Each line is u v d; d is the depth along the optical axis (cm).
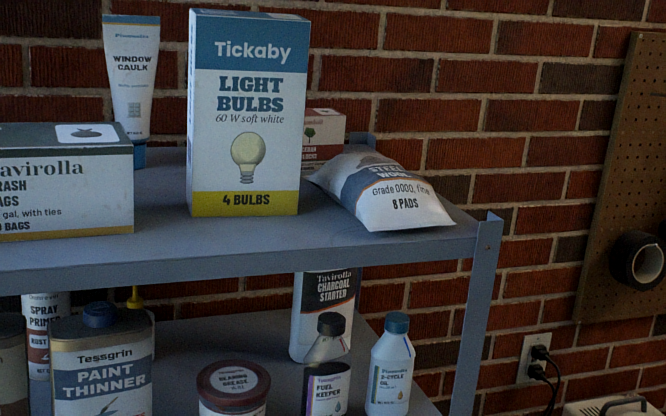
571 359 163.1
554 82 136.5
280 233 84.4
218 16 79.8
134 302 106.7
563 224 148.9
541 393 163.1
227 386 93.1
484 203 140.4
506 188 140.7
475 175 137.4
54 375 85.0
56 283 72.1
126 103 98.0
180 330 121.0
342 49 119.6
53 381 85.4
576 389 166.9
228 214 87.7
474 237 88.9
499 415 161.2
